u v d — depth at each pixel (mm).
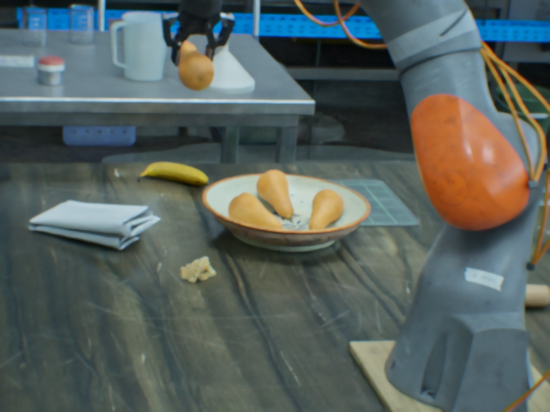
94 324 2417
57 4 7415
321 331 2463
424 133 2102
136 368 2273
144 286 2588
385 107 6827
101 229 2716
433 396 2199
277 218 2944
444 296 2177
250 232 2753
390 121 6601
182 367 2289
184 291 2581
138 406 2153
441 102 2092
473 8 9326
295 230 2728
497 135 2082
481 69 2121
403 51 2131
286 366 2323
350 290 2647
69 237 2780
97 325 2415
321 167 3337
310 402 2209
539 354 2444
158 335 2396
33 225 2817
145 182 3136
